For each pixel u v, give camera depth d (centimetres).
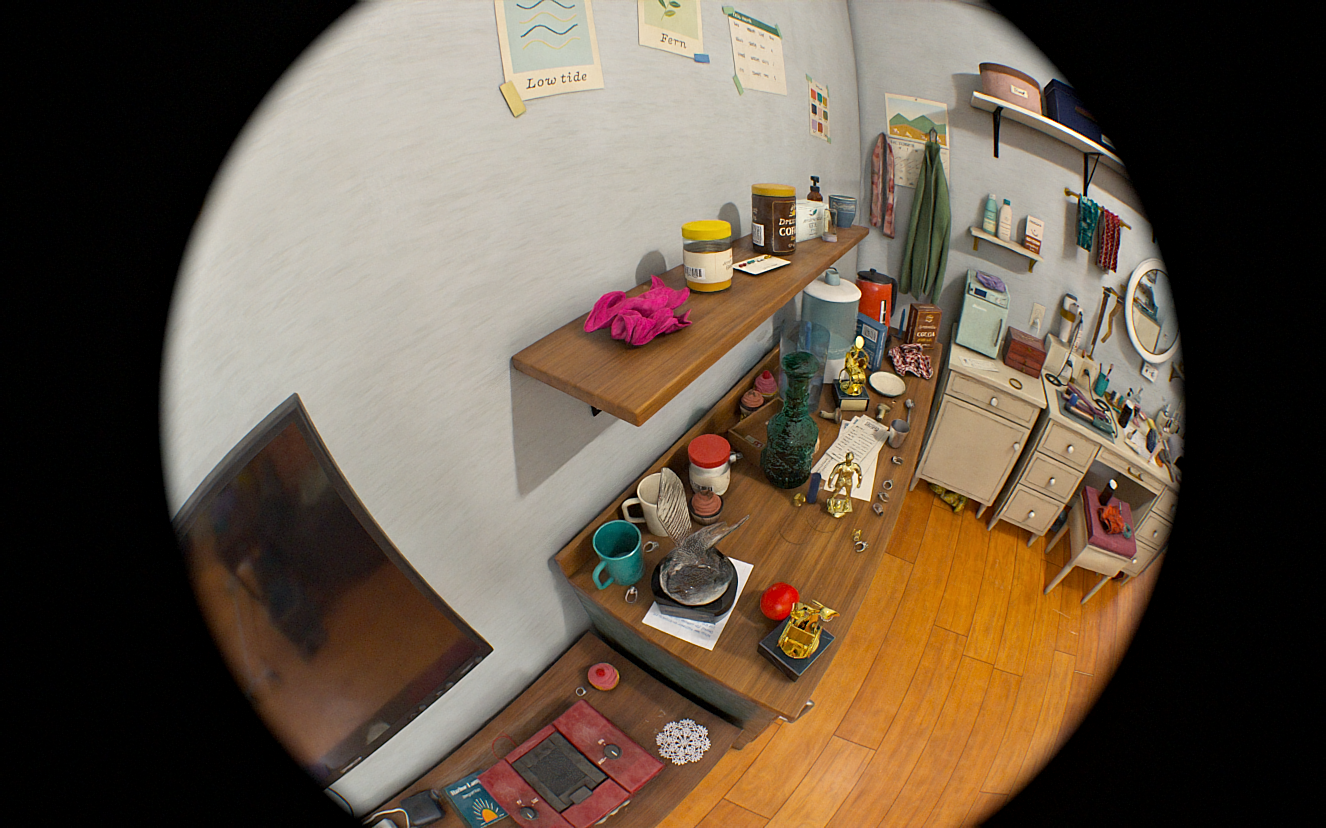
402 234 32.7
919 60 96.6
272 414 19.5
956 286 151.7
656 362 45.8
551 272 51.3
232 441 20.8
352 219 27.1
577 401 63.6
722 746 60.0
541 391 57.0
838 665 120.5
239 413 21.3
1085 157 64.9
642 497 75.9
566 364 47.2
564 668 76.1
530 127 39.1
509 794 43.0
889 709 100.5
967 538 151.3
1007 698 83.1
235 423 21.0
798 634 46.8
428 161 31.2
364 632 28.6
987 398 128.4
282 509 20.3
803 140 96.8
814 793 80.6
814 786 83.0
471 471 50.7
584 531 71.1
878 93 121.2
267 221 18.5
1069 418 98.7
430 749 51.4
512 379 52.1
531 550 64.8
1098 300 95.2
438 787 45.8
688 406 91.4
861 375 96.6
